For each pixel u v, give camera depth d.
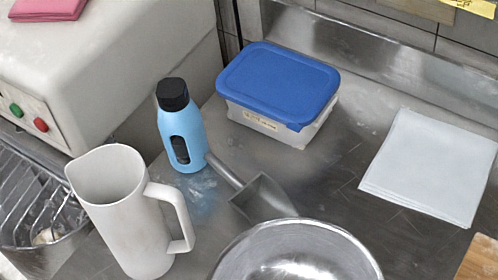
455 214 0.968
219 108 1.175
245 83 1.073
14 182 1.463
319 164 1.069
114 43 1.024
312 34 1.187
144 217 0.828
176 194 0.802
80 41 0.990
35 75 0.954
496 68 1.004
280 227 0.902
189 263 0.971
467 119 1.099
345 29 1.123
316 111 1.015
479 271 0.879
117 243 0.853
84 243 1.013
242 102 1.047
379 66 1.141
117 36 1.025
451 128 1.065
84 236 1.223
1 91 1.063
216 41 1.327
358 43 1.130
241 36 1.316
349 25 1.112
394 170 1.036
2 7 1.081
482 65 1.018
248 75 1.085
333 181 1.043
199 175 1.079
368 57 1.141
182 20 1.168
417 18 1.032
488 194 0.994
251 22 1.308
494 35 0.957
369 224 0.983
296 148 1.096
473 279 0.872
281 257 0.934
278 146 1.103
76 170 0.827
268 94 1.051
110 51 1.023
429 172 1.027
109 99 1.074
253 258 0.920
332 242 0.896
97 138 1.089
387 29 1.093
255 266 0.926
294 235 0.913
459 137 1.052
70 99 0.985
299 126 1.000
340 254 0.899
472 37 0.988
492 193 0.994
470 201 0.982
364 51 1.136
